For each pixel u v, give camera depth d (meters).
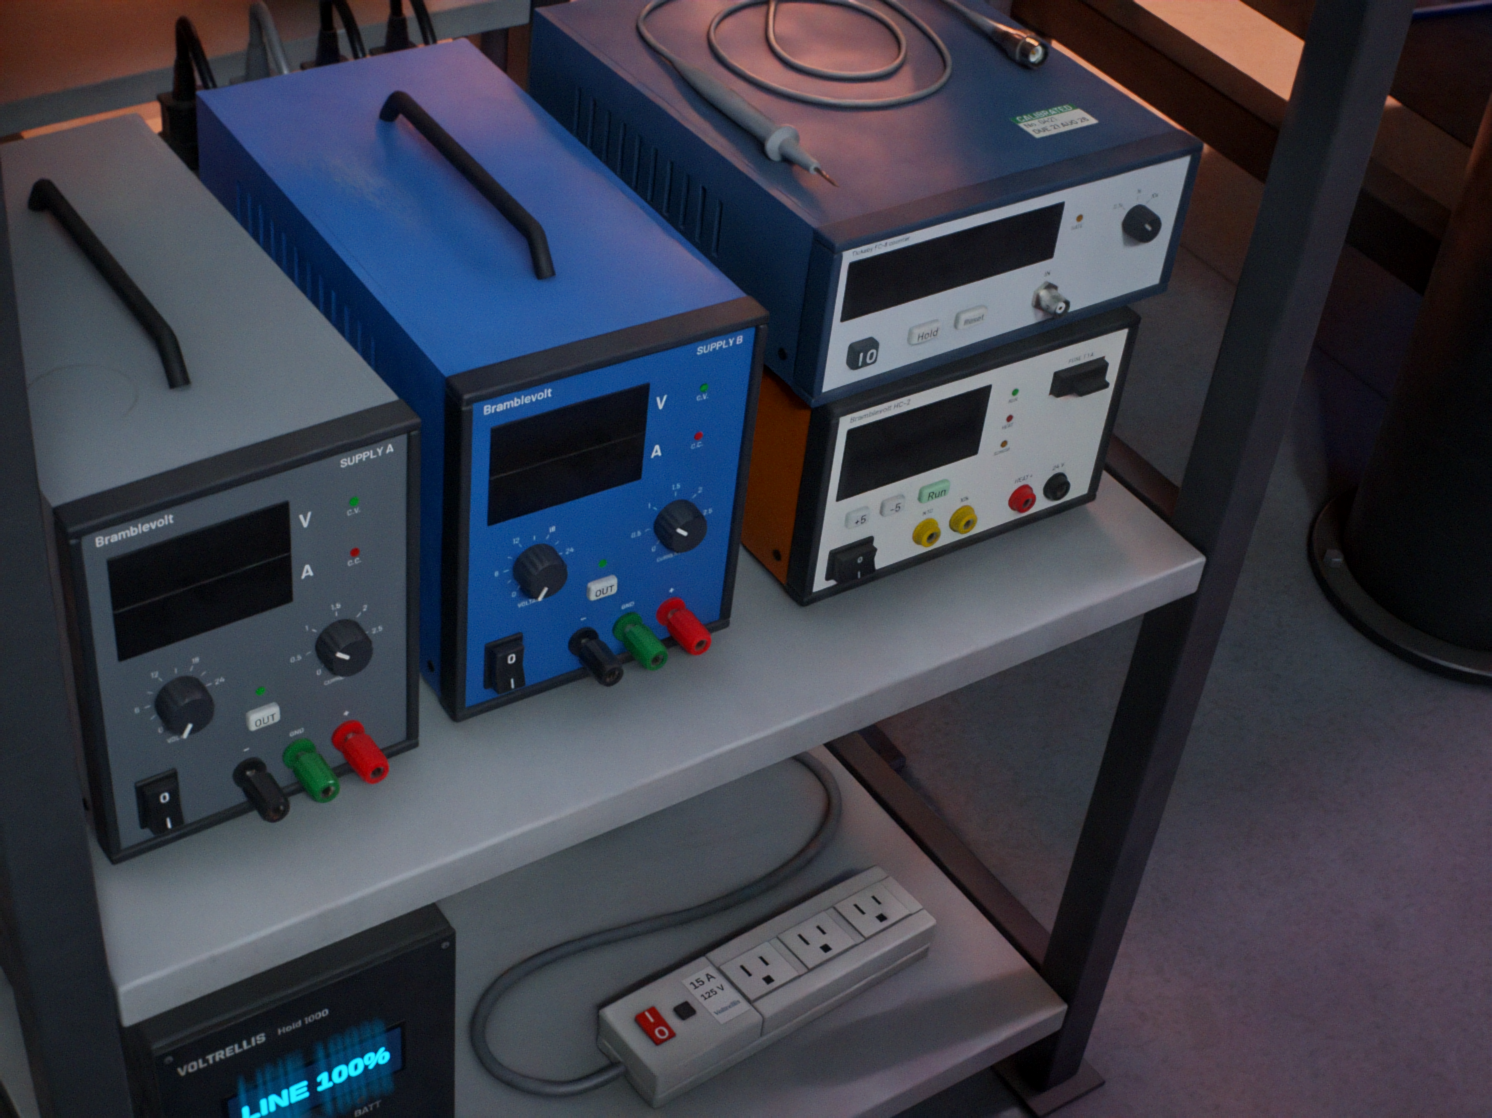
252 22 1.108
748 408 0.873
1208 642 1.098
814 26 0.975
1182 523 1.054
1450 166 2.314
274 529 0.759
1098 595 1.013
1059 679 1.613
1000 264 0.908
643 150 0.924
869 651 0.963
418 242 0.852
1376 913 1.481
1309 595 1.727
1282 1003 1.411
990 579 1.011
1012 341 0.943
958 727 1.561
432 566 0.857
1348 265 2.121
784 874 1.303
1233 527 1.042
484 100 0.942
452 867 0.847
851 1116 1.190
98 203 0.846
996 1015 1.255
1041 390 0.978
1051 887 1.459
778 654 0.954
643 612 0.917
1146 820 1.179
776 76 0.934
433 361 0.796
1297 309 0.959
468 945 1.240
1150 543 1.047
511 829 0.858
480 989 1.219
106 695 0.758
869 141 0.902
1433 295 1.582
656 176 0.923
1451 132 1.768
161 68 1.265
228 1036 0.917
